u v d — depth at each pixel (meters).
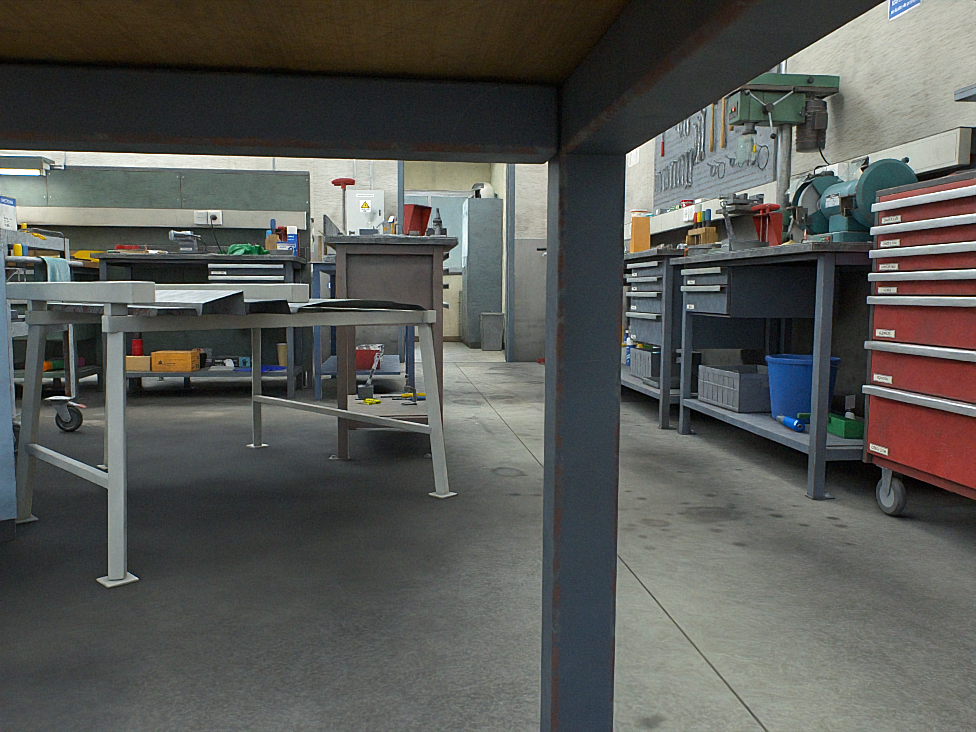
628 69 0.236
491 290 9.410
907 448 2.258
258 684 1.354
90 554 2.012
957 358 2.014
